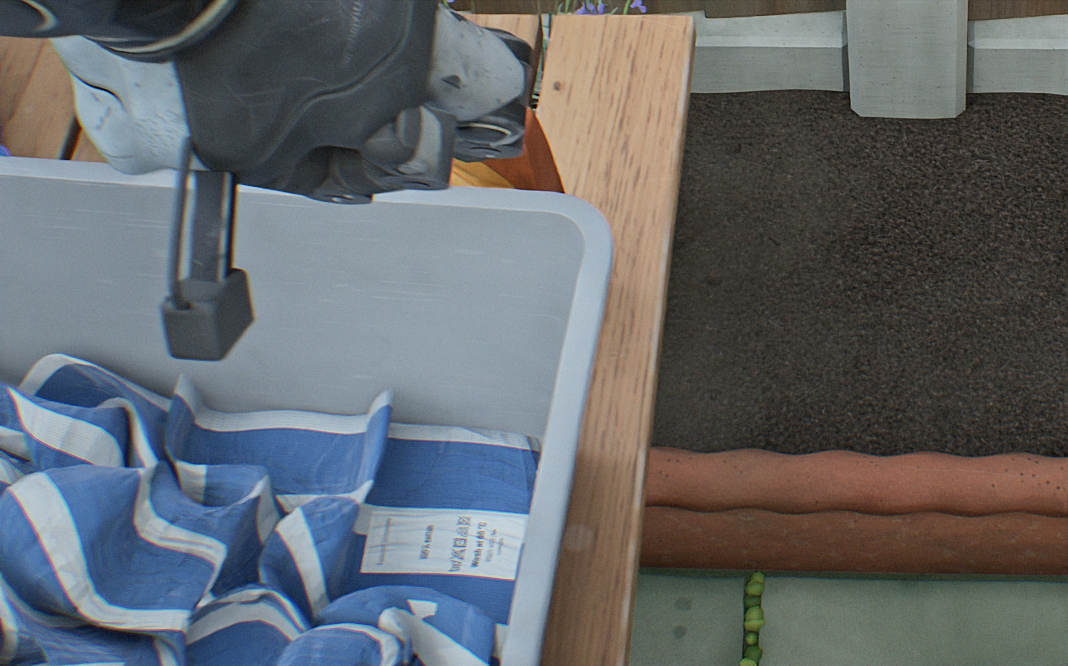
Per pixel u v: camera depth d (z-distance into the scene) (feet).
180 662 2.301
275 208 2.357
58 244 2.438
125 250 2.432
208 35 1.618
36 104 3.008
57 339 2.563
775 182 5.534
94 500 2.281
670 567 5.073
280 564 2.352
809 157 5.594
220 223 1.724
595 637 2.412
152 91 1.676
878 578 5.043
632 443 2.601
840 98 5.731
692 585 5.022
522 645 1.952
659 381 5.118
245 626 2.361
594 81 3.023
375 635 2.246
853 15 5.387
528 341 2.471
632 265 2.794
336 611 2.266
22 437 2.503
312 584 2.351
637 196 2.876
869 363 5.154
